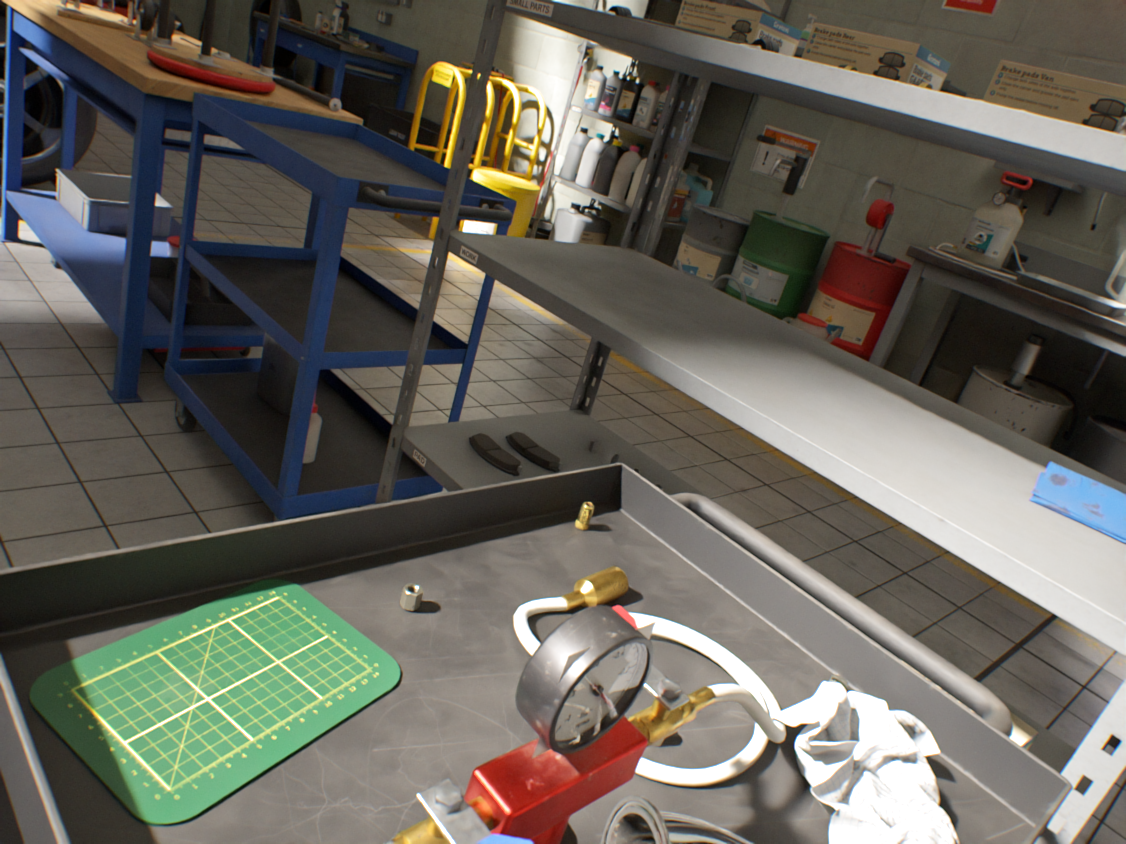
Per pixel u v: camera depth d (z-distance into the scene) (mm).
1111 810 1951
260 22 6861
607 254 1609
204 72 2160
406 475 2159
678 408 3658
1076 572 808
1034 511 937
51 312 2775
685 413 3625
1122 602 773
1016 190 3485
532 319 4270
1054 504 966
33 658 476
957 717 619
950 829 490
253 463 1921
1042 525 903
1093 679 2496
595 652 339
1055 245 3439
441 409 2947
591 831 475
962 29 3636
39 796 361
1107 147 719
